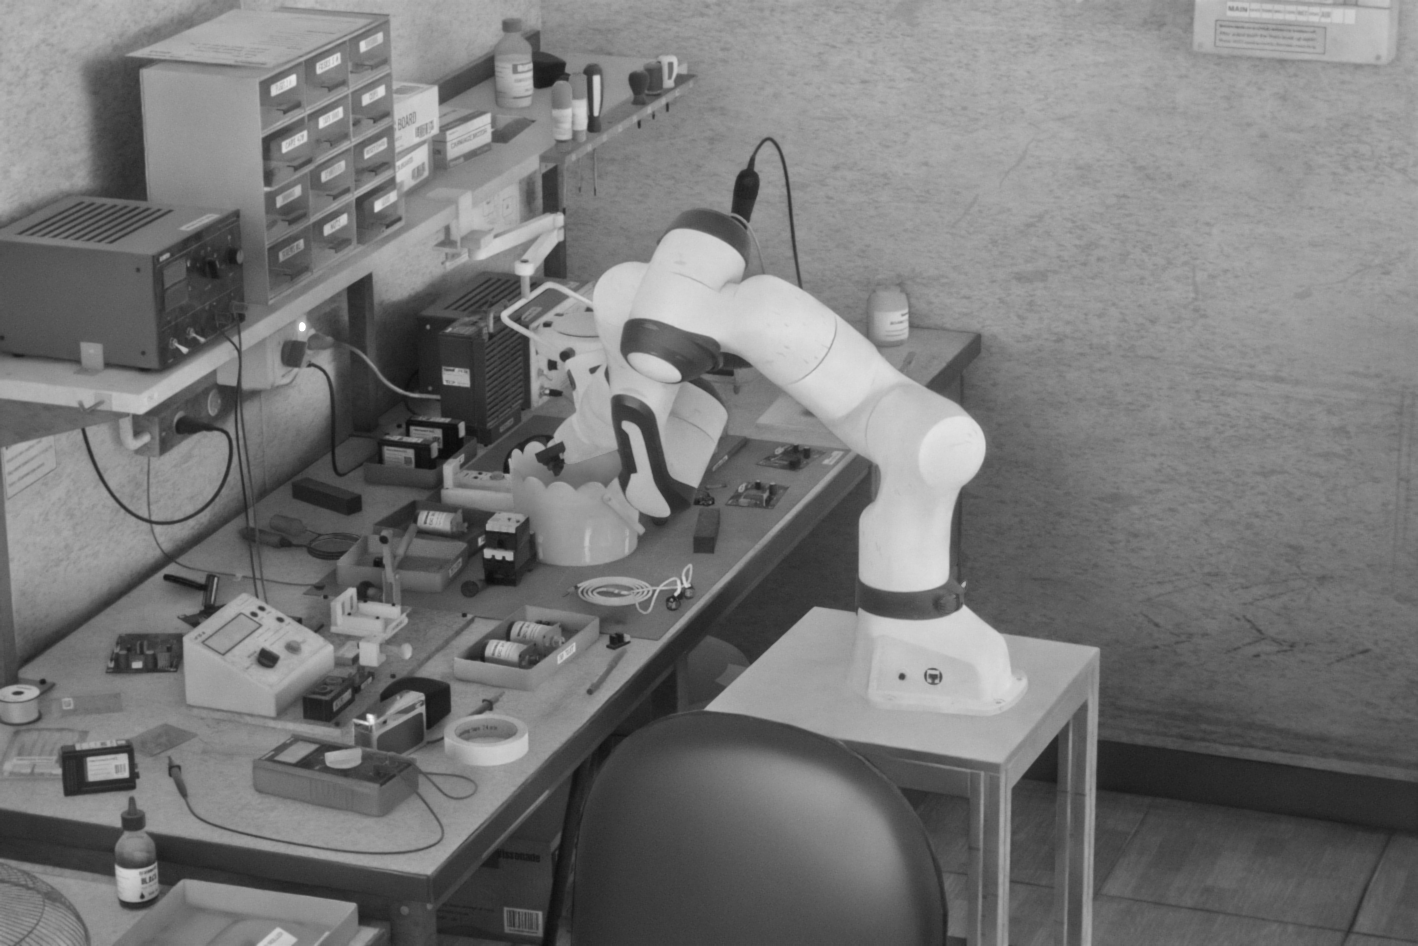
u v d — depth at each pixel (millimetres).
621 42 6099
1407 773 6022
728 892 4009
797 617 5713
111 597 4957
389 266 5679
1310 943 5673
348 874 4130
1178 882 5880
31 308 4481
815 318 4312
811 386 4339
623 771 4071
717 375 5795
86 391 4407
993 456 6102
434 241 5828
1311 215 5779
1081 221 5916
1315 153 5745
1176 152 5823
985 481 6121
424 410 5644
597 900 4110
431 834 4196
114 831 4226
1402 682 5975
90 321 4457
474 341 5414
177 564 5025
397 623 4756
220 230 4547
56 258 4446
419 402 5682
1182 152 5820
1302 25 5600
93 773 4301
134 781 4317
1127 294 5928
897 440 4388
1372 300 5788
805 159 6050
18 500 4697
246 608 4614
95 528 4894
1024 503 6109
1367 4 5555
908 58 5931
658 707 4886
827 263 6096
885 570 4482
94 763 4297
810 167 6052
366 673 4593
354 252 4945
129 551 4990
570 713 4523
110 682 4632
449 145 5351
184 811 4262
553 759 4400
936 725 4449
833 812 3936
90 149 4771
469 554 5024
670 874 4045
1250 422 5924
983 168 5946
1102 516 6067
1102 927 5731
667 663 4742
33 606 4762
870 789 3925
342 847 4166
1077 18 5810
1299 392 5879
